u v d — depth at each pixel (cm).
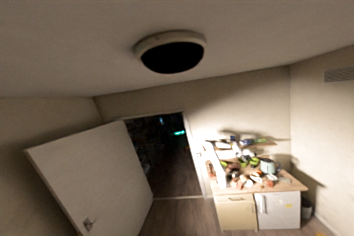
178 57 38.7
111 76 72.6
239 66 102.1
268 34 45.6
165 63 40.6
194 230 152.9
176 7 25.1
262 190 121.1
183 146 418.3
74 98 137.4
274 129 159.0
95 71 58.7
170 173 277.4
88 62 46.7
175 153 374.3
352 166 101.1
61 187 90.4
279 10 31.5
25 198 83.6
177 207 188.6
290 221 134.1
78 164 105.0
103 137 135.6
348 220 113.9
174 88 152.8
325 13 36.4
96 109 165.8
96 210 111.9
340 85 96.4
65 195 91.8
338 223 124.0
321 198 136.5
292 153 163.7
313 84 116.4
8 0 18.6
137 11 24.6
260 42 52.8
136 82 105.2
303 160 148.6
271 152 168.4
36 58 37.6
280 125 157.0
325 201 132.5
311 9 33.2
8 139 82.3
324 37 58.9
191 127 166.0
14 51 32.1
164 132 432.9
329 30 50.7
